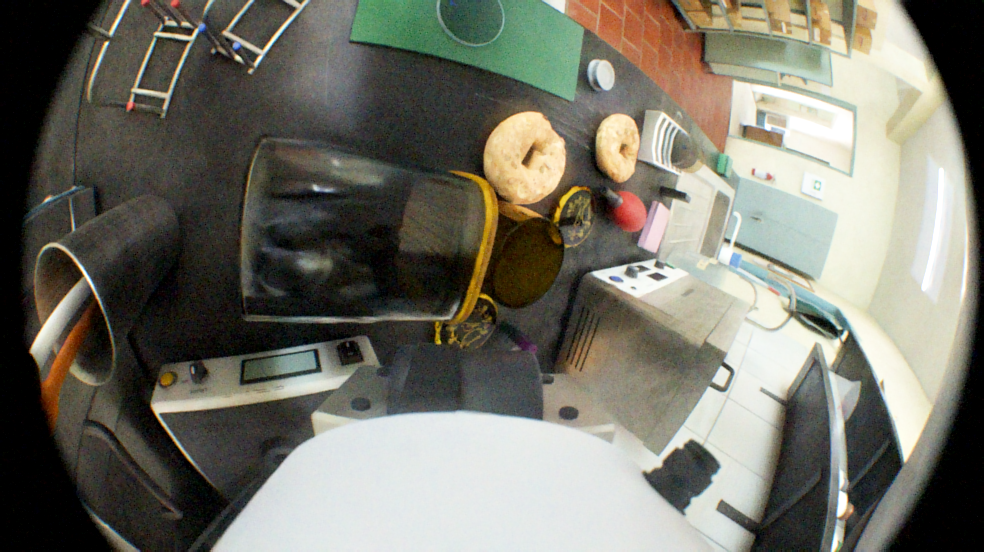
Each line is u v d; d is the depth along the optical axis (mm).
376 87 181
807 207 2223
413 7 161
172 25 53
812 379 386
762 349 762
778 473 287
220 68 102
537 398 76
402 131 208
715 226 1056
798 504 156
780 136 3366
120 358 75
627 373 355
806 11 637
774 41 1356
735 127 3574
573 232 358
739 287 1467
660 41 1634
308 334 219
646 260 569
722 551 196
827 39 670
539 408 75
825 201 2202
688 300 370
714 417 479
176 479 91
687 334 289
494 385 77
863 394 309
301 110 155
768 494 263
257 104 133
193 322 146
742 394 545
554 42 245
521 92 254
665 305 342
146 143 82
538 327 416
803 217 2291
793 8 820
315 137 170
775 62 1448
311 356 197
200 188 127
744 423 450
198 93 99
